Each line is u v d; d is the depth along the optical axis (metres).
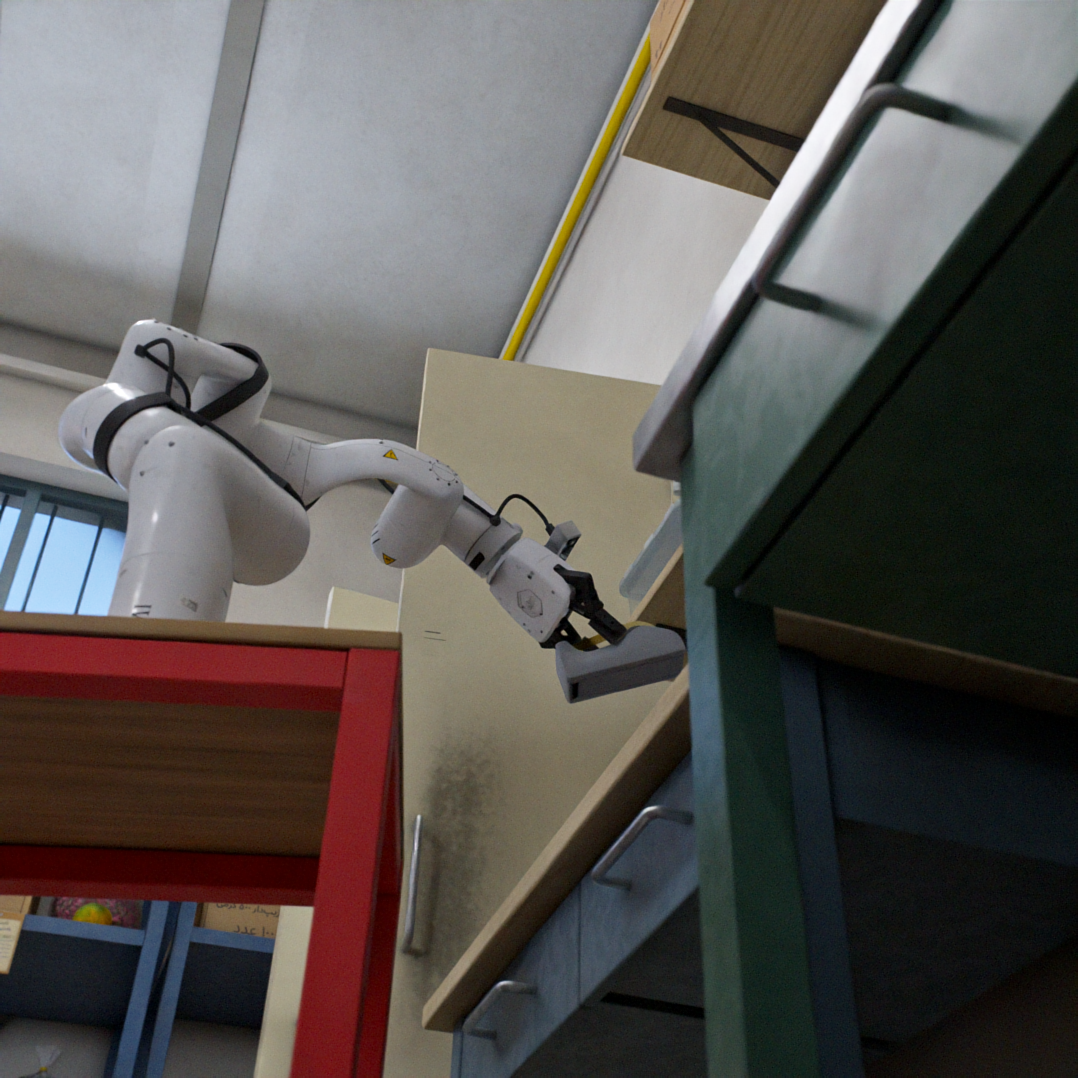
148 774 1.141
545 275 3.924
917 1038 1.503
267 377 1.636
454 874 1.961
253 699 0.989
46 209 4.178
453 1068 1.609
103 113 3.920
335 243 4.238
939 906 1.121
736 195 2.677
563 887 1.372
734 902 0.715
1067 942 1.313
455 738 2.091
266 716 1.070
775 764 0.774
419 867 1.918
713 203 2.800
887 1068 1.544
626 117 3.642
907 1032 1.324
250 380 1.612
